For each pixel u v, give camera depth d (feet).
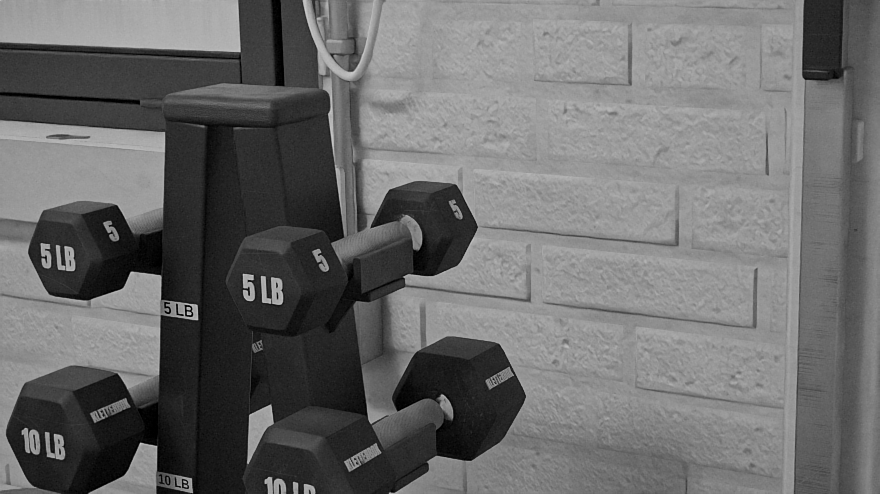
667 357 4.711
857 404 3.971
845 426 3.998
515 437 5.055
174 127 3.868
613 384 4.840
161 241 4.037
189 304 3.958
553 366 4.920
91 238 3.788
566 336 4.873
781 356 4.535
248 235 3.824
